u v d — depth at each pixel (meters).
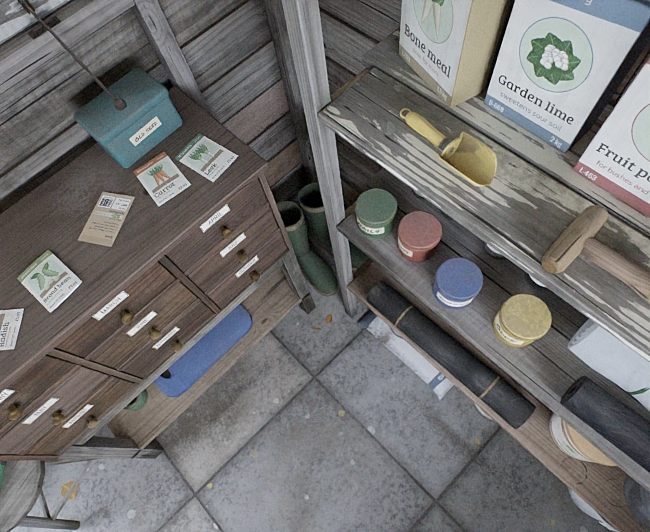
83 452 1.188
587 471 1.141
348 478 1.517
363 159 1.416
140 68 0.918
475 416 1.553
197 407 1.672
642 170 0.536
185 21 1.001
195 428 1.641
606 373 0.781
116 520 1.543
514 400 1.151
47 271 0.848
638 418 0.762
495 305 0.938
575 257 0.548
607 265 0.535
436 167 0.644
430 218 0.951
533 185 0.615
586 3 0.470
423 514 1.451
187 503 1.542
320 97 0.694
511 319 0.845
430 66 0.674
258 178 0.948
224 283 1.127
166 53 0.966
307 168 1.719
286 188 1.763
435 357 1.245
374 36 0.968
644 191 0.554
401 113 0.658
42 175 0.996
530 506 1.426
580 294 0.546
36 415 0.924
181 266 0.948
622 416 0.761
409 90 0.709
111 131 0.854
